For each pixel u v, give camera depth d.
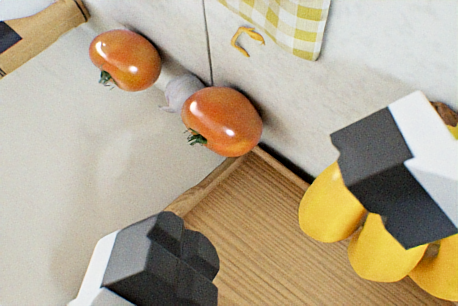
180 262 0.087
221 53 0.411
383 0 0.222
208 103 0.425
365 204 0.066
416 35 0.226
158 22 0.455
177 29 0.436
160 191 0.629
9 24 0.549
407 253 0.245
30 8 0.377
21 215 0.619
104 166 0.641
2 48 0.550
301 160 0.499
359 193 0.064
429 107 0.066
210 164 0.641
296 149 0.482
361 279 0.522
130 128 0.659
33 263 0.599
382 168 0.062
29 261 0.600
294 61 0.329
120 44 0.491
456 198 0.057
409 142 0.063
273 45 0.331
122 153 0.647
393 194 0.064
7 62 0.568
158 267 0.079
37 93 0.678
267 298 0.537
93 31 0.669
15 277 0.593
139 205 0.623
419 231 0.069
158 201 0.624
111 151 0.648
